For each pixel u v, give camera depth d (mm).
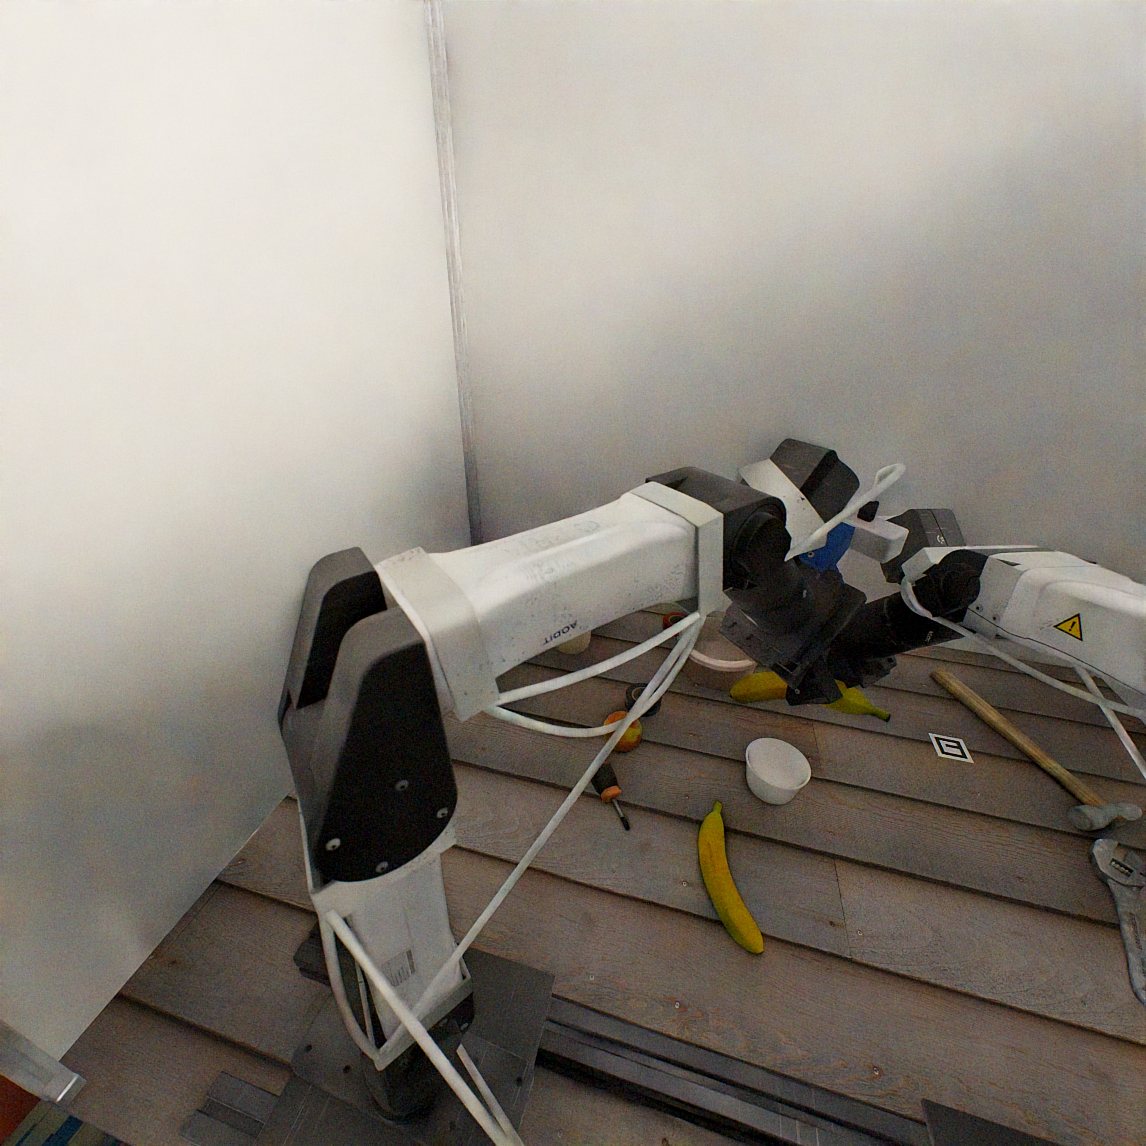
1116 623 305
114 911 494
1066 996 523
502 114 790
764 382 877
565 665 955
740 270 808
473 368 1000
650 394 936
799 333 828
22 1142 841
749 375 878
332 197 625
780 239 775
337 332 667
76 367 399
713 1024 498
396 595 217
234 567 568
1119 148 642
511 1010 467
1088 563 361
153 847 524
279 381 589
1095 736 829
